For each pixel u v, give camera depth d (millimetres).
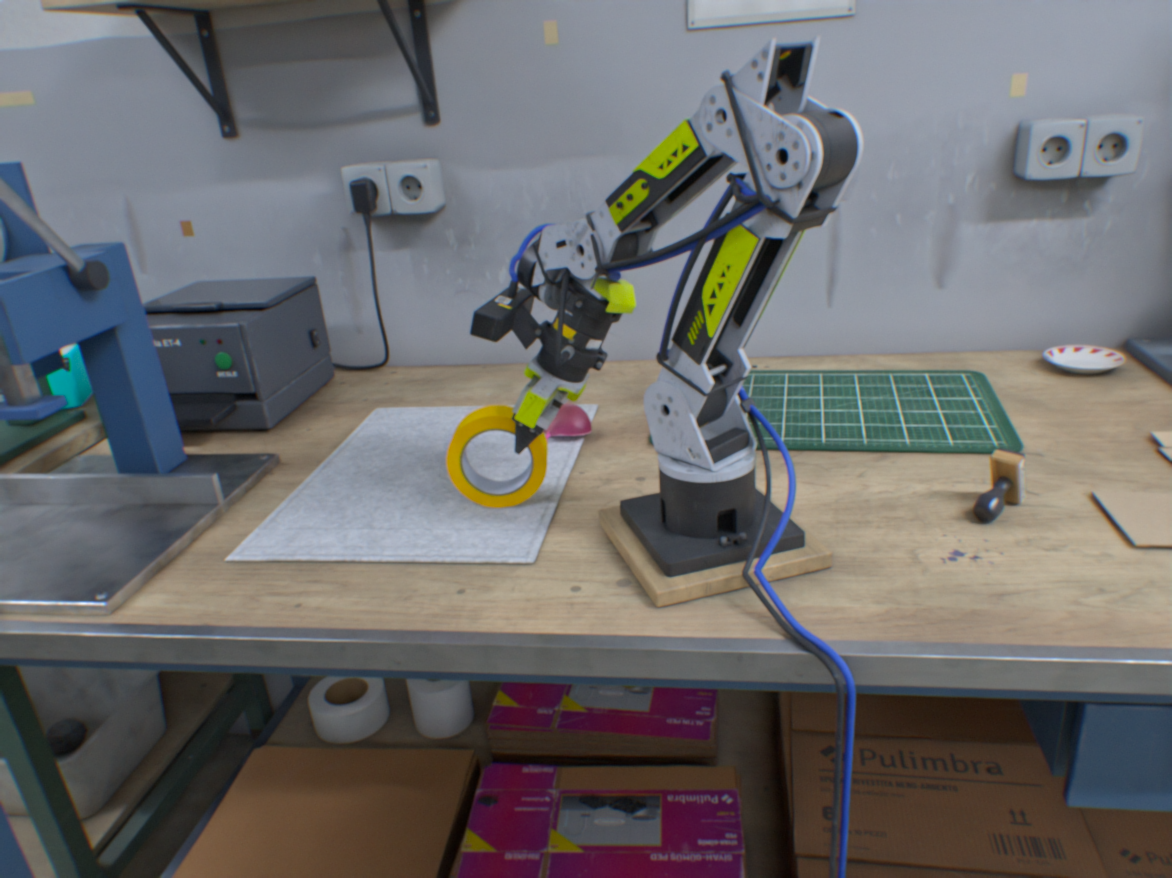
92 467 1170
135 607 864
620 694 1537
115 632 824
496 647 764
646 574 818
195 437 1286
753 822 1388
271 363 1277
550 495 1017
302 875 1279
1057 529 873
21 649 845
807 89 681
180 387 1266
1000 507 884
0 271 921
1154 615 735
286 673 857
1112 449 1030
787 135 637
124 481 1041
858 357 1401
